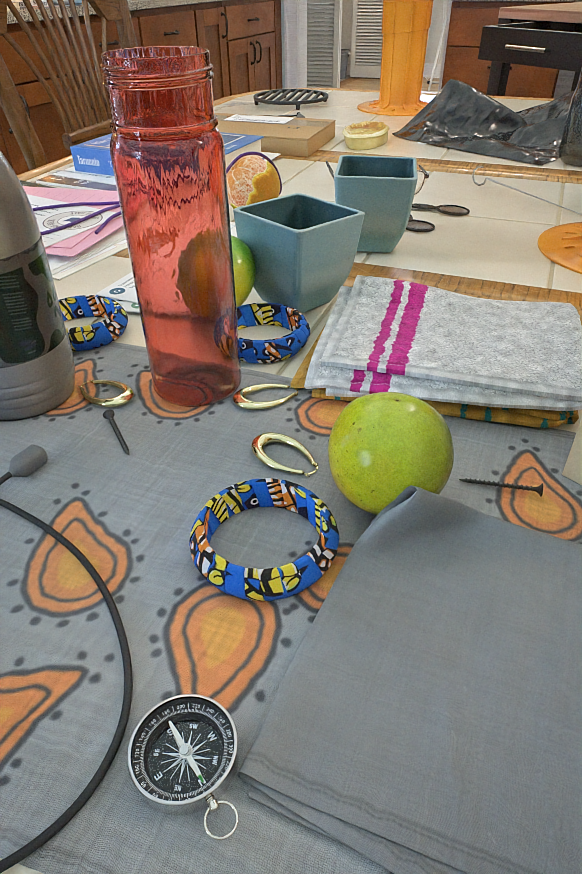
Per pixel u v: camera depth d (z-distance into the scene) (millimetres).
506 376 429
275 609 314
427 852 224
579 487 383
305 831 233
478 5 2728
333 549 326
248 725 266
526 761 249
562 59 1623
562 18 1793
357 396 448
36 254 398
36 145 1170
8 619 311
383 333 481
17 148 2144
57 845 231
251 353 496
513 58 1734
